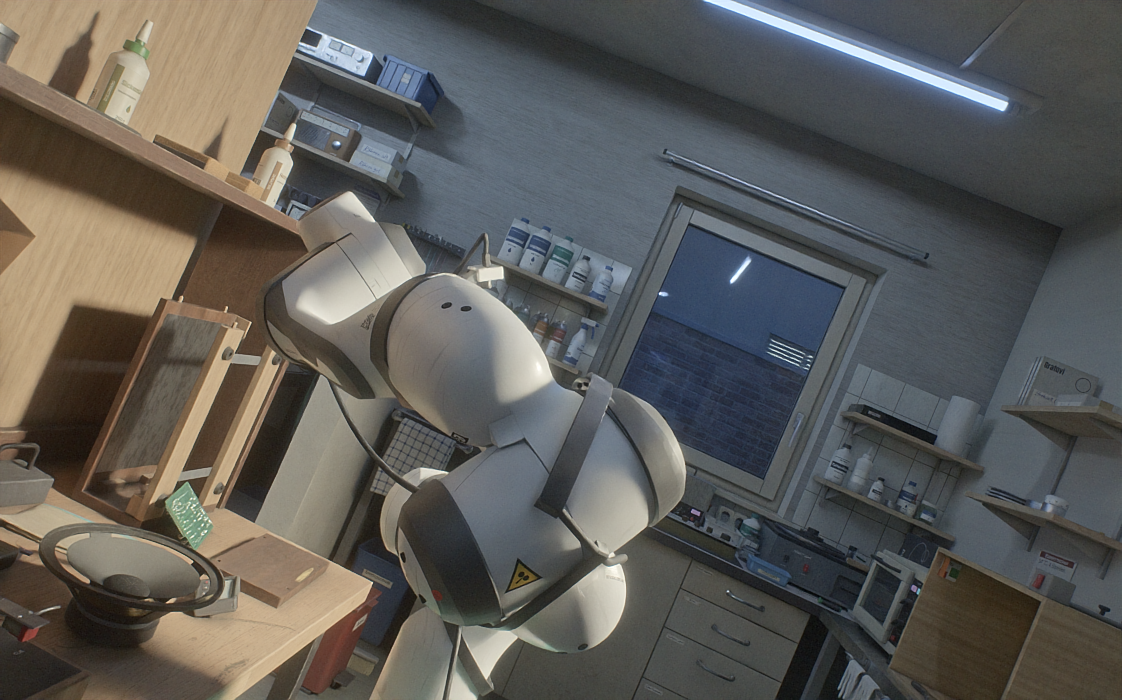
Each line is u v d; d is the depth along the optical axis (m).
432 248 3.597
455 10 3.670
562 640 0.585
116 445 1.237
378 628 2.990
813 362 3.521
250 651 0.994
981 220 3.357
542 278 3.302
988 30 2.286
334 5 3.735
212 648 0.962
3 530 1.021
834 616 2.650
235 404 1.441
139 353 1.209
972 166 3.135
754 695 2.765
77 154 1.125
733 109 3.502
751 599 2.790
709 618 2.800
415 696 0.811
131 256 1.321
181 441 1.202
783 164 3.461
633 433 0.544
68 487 1.239
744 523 3.213
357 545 3.349
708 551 2.832
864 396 3.345
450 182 3.611
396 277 0.812
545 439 0.539
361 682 2.683
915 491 3.231
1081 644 1.560
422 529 0.504
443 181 3.615
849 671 2.096
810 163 3.449
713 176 3.489
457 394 0.531
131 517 1.190
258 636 1.040
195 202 1.424
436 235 3.527
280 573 1.224
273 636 1.058
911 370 3.341
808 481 3.344
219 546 1.270
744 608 2.790
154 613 0.866
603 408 0.550
